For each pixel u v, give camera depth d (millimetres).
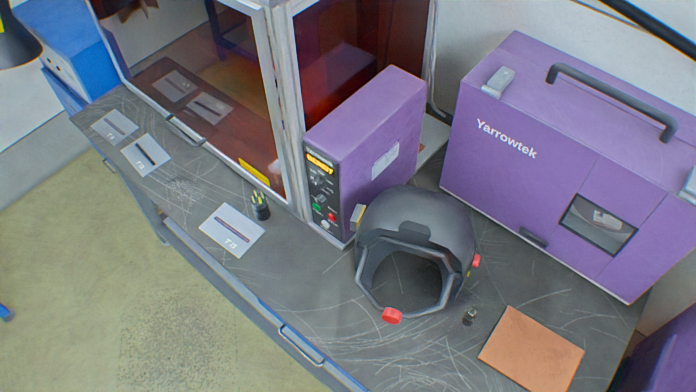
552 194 966
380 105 977
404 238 1109
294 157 999
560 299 1049
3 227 2159
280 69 811
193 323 1866
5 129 2036
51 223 2174
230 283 1802
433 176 1281
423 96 1043
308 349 1640
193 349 1798
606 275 1000
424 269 1108
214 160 1326
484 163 1053
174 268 2024
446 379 946
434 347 990
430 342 997
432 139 1345
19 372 1718
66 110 2079
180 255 2065
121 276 1997
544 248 1074
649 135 847
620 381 1231
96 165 2404
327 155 905
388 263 1120
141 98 1496
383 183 1125
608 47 988
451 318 1030
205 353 1789
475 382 939
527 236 1090
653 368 1050
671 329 1100
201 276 2001
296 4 735
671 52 895
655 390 966
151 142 1374
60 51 1478
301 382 1721
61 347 1789
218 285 1801
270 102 868
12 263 2032
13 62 1427
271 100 861
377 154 1007
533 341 980
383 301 1060
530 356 959
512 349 971
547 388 915
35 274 1998
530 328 999
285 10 714
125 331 1839
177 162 1324
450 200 890
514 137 941
